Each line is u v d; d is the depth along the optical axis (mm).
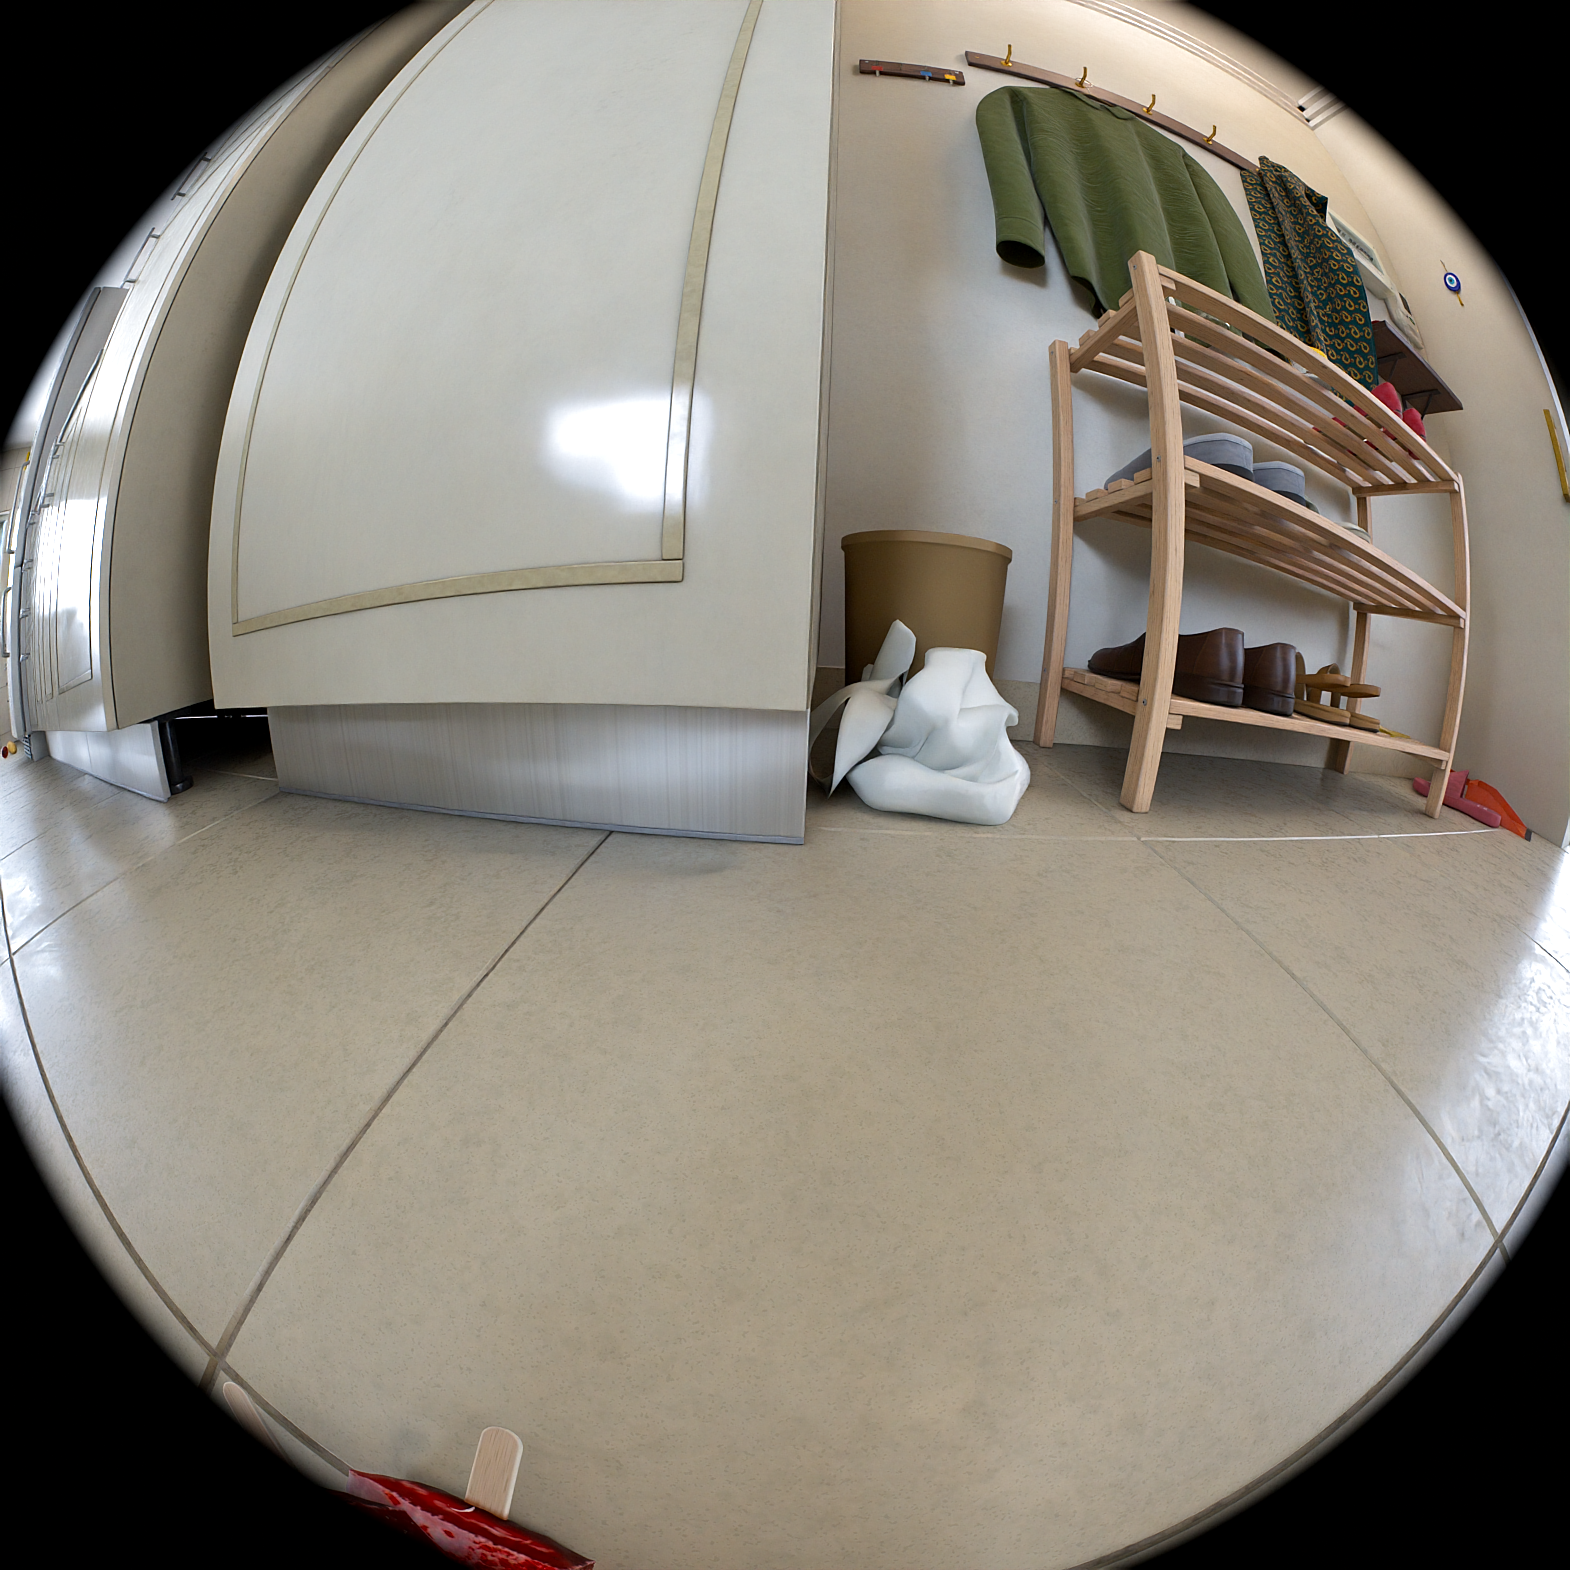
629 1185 128
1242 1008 193
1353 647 673
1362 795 567
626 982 229
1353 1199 68
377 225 166
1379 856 342
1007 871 354
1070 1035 197
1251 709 457
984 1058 189
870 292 582
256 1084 109
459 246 190
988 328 588
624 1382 63
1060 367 558
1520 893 182
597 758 375
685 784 377
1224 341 364
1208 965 232
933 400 635
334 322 199
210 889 215
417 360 220
